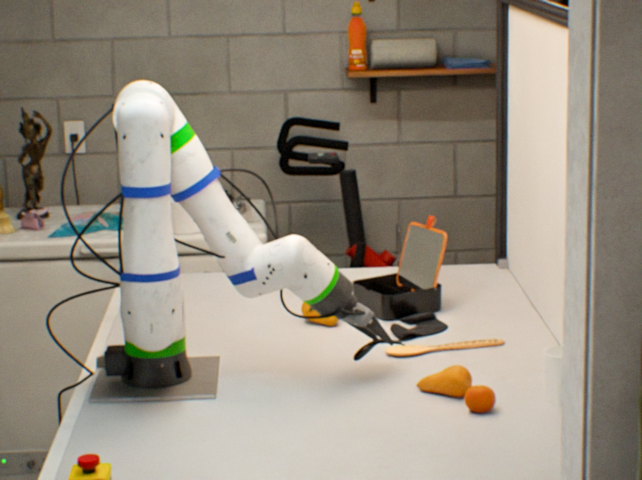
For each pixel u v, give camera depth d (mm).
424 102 5020
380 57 4836
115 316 3617
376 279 3665
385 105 5015
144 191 2769
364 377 3091
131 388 3028
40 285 4438
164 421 2852
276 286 2989
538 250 3521
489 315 3537
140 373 3031
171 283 2824
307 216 5093
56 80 4932
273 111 4998
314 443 2715
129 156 2757
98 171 5014
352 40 4850
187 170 2946
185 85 4960
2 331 4466
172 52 4931
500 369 3123
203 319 3561
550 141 3324
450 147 5062
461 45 4979
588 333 1767
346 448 2686
